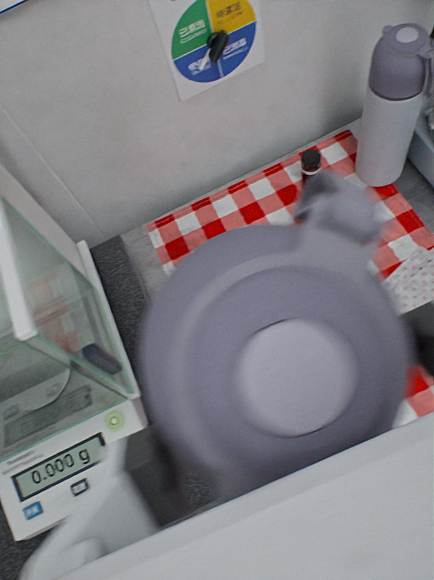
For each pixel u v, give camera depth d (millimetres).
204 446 96
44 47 509
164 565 65
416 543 54
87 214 754
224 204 758
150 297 716
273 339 91
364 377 93
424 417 72
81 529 93
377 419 94
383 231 98
